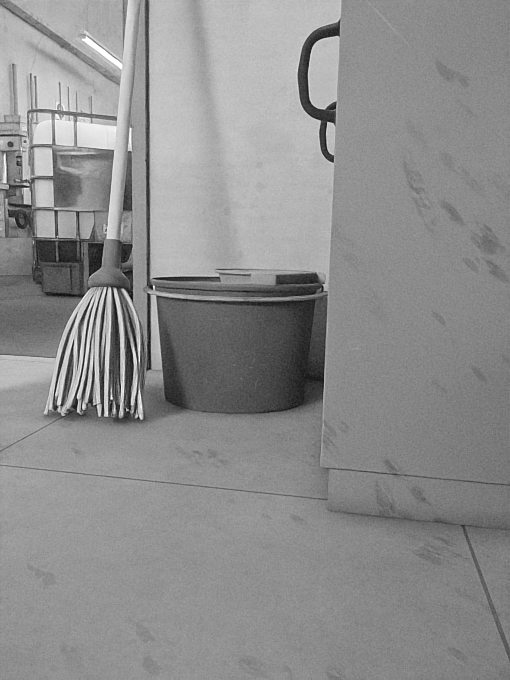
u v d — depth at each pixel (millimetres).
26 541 540
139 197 1240
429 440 585
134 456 766
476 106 528
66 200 3893
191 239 1245
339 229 569
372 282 571
